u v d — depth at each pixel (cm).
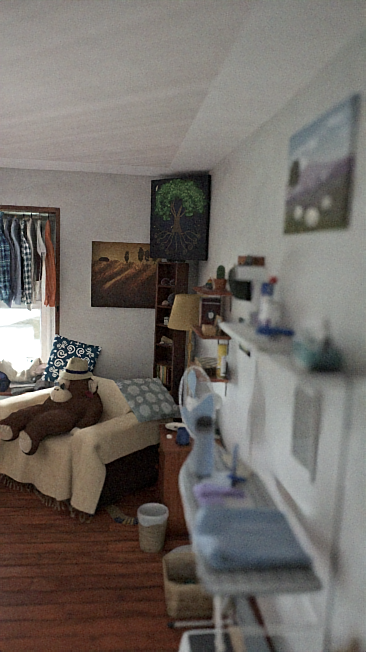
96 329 473.0
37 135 322.5
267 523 177.2
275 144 236.2
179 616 254.3
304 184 190.5
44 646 233.2
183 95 228.1
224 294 305.1
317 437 177.0
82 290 466.1
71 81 215.4
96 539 321.1
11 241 433.4
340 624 155.2
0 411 385.3
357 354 148.5
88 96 235.6
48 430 359.8
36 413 381.9
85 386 389.6
